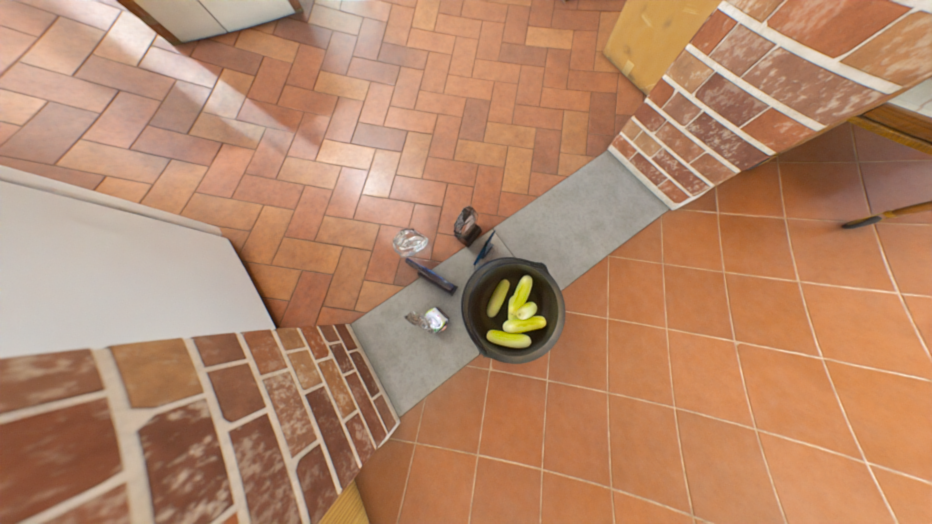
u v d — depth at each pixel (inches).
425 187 42.37
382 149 44.62
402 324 35.88
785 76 25.78
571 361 34.52
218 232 37.37
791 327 36.13
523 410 32.80
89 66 47.10
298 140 44.79
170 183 41.96
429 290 37.30
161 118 45.11
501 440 31.87
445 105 47.38
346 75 49.11
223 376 17.98
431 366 34.29
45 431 12.73
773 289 37.54
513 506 30.15
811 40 24.19
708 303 36.91
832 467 32.12
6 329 19.85
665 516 30.26
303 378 22.97
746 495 31.05
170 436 14.73
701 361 34.70
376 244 39.38
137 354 15.70
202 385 16.96
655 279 37.87
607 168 43.50
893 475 32.25
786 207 41.15
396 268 38.25
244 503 15.59
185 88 46.94
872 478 32.07
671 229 40.20
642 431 32.32
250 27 51.10
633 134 39.07
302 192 42.03
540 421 32.46
